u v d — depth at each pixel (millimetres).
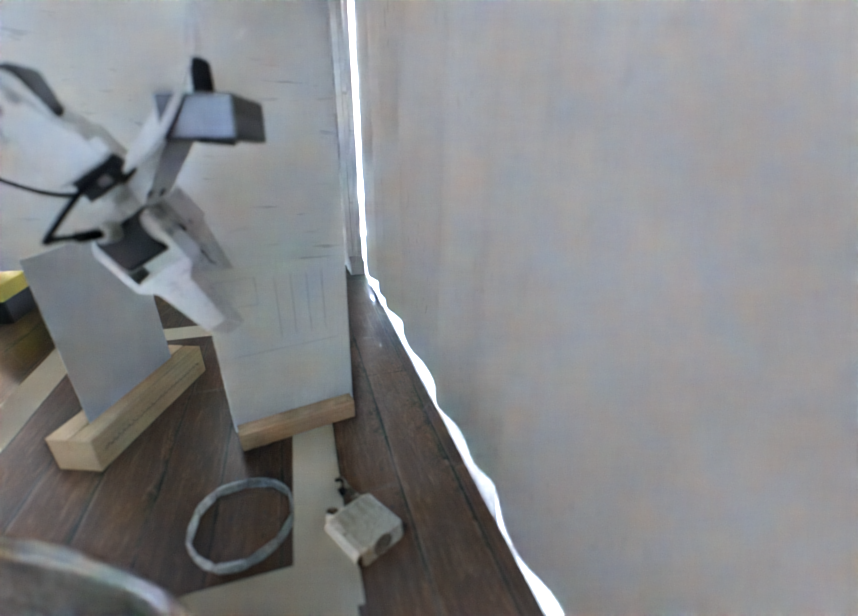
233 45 614
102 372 342
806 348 101
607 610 196
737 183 115
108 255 240
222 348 316
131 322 371
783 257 106
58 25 549
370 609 238
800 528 105
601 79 151
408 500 307
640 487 166
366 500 291
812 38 95
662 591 158
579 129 165
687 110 127
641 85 138
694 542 141
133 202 240
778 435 110
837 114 92
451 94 285
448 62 283
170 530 281
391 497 310
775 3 102
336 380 383
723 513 128
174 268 251
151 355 398
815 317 99
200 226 292
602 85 151
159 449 349
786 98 102
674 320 141
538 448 226
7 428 369
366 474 329
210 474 326
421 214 413
